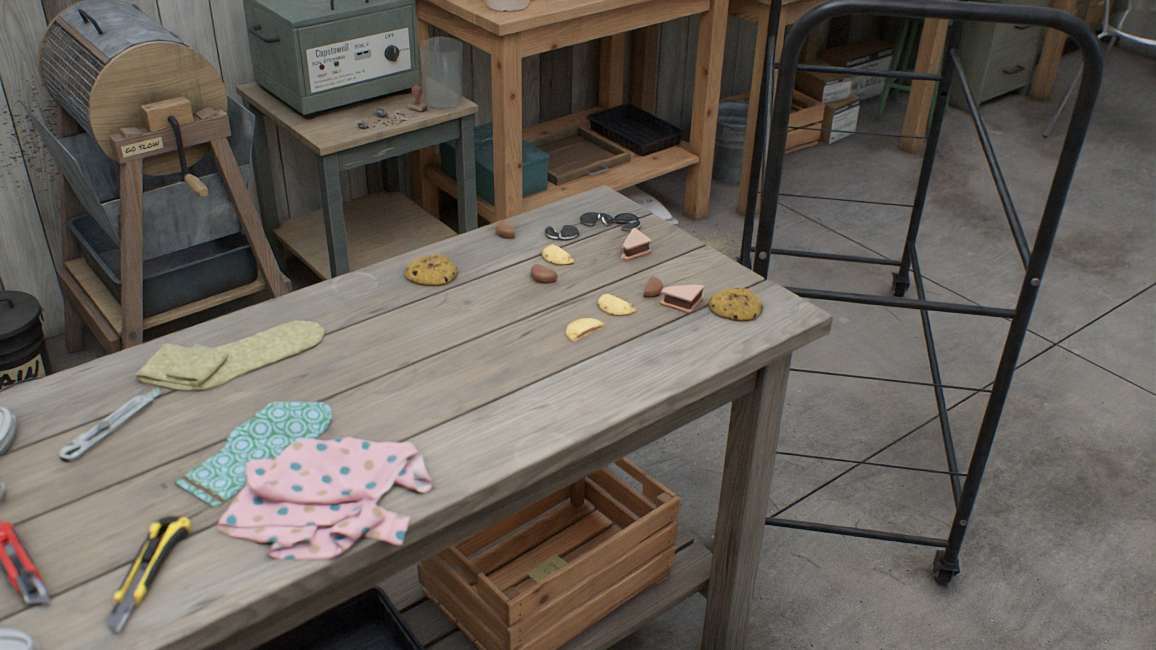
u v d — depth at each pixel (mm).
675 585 2096
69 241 2909
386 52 2927
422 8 3234
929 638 2278
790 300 1789
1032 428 2860
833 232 3719
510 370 1616
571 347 1668
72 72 2688
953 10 1711
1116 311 3336
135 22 2507
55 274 3051
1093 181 4078
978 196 3960
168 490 1391
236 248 2761
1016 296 3398
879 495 2637
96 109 2394
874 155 4235
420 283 1807
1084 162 4214
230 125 2726
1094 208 3897
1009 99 4730
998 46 4441
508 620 1810
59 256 3035
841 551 2481
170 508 1364
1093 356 3136
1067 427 2865
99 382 1575
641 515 2112
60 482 1400
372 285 1806
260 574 1276
